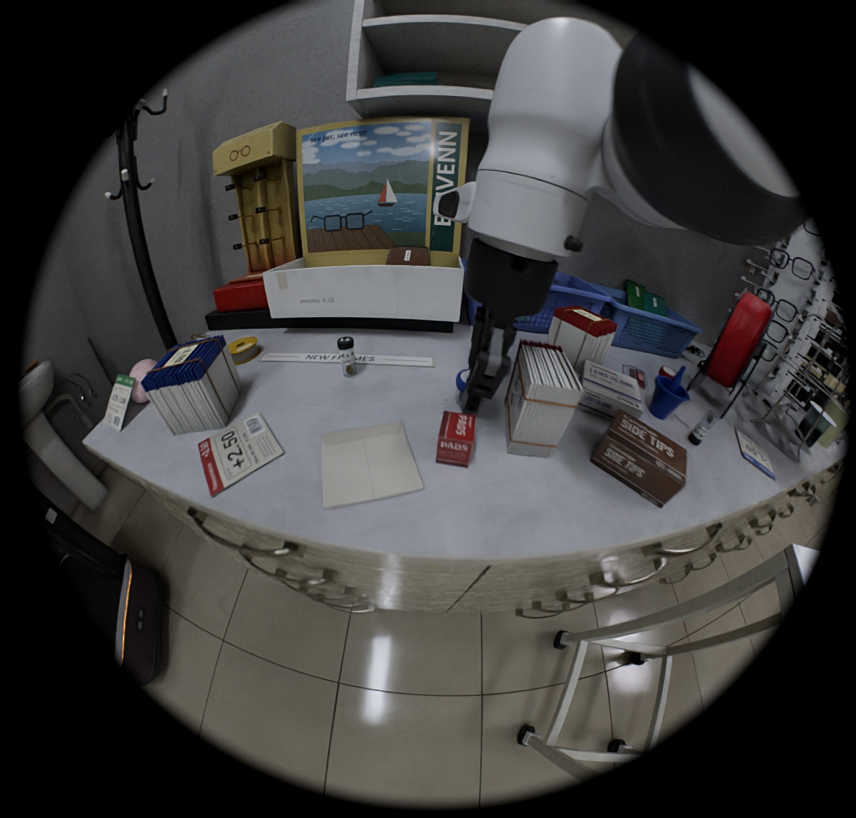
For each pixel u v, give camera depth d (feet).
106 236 1.396
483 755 0.943
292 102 1.084
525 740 0.947
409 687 1.582
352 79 0.720
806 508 2.092
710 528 0.743
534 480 0.715
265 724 0.928
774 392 1.117
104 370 2.739
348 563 0.913
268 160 1.060
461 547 0.552
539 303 0.621
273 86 0.950
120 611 0.849
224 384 0.820
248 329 1.518
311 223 1.401
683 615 0.726
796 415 1.047
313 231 1.436
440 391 1.046
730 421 0.958
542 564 0.832
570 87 0.236
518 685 1.569
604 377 1.018
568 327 1.204
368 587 1.260
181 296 2.101
